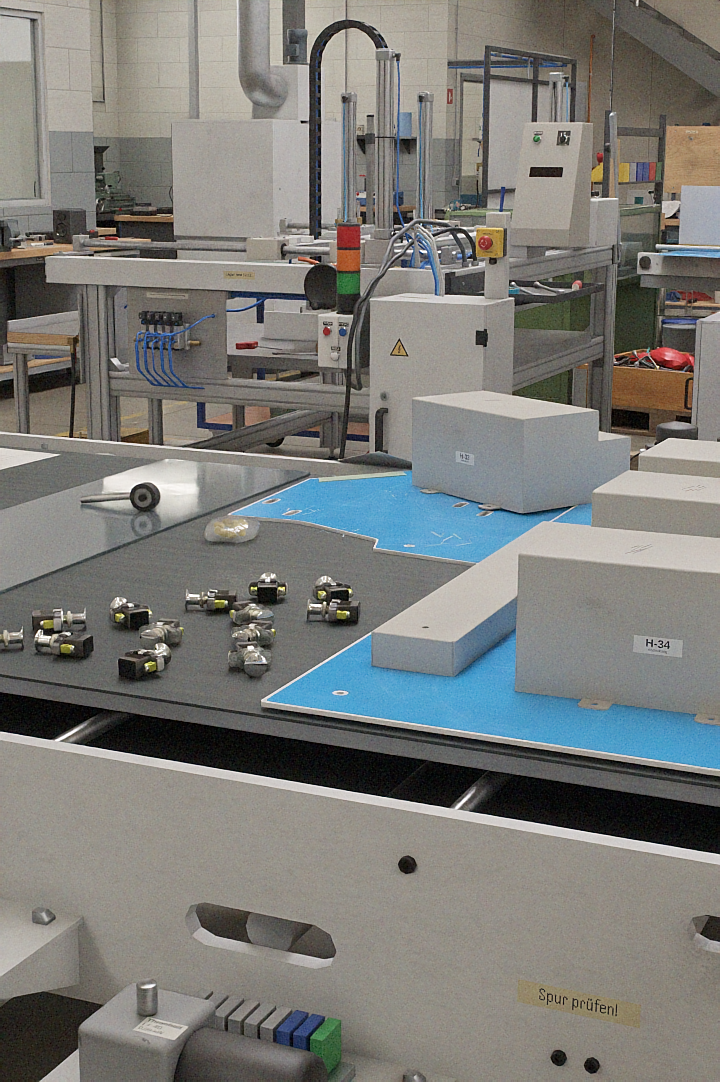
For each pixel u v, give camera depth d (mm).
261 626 1959
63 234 9769
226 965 1597
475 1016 1498
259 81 10370
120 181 17866
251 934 1602
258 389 5290
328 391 5197
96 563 2349
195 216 10716
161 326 5317
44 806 1646
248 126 10434
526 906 1453
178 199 10740
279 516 2630
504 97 14105
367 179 11813
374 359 4766
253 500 2774
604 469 2723
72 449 3336
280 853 1545
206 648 1955
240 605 2054
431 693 1766
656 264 9460
